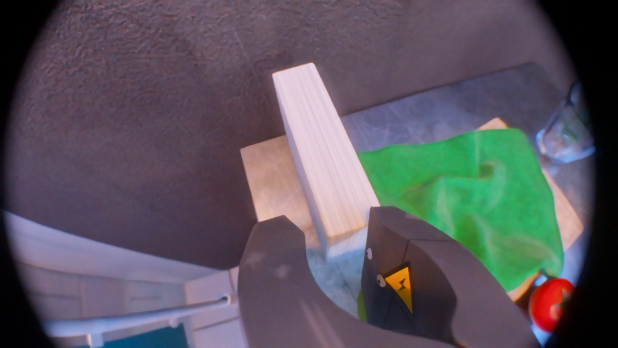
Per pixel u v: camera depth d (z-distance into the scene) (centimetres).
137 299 79.2
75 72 17.8
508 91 34.2
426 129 32.5
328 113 19.2
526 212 26.2
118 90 20.7
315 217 21.6
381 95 33.7
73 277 57.3
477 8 24.3
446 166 29.5
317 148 17.9
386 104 34.6
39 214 31.9
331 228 15.3
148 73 20.4
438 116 33.2
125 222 42.8
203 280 114.5
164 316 47.1
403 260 10.2
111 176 30.6
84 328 28.3
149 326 79.8
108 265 60.3
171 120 26.0
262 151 33.0
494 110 33.0
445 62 31.3
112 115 22.8
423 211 24.2
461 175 28.8
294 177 31.2
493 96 34.0
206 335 105.0
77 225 38.2
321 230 18.9
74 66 17.3
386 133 32.7
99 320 31.3
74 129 22.4
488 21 26.4
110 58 18.0
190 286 113.8
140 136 26.5
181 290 109.8
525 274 20.1
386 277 11.6
